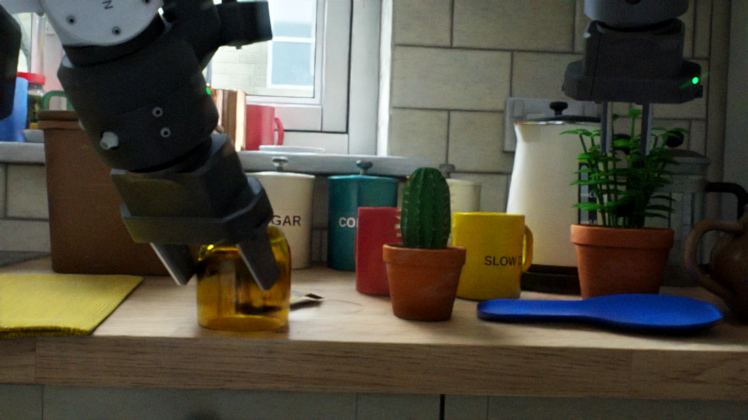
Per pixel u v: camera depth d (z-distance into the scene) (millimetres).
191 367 558
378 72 1477
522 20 1186
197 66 491
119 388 596
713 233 1210
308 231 1059
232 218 515
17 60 176
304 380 562
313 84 1508
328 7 1484
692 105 1204
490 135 1189
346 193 1043
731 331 666
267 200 540
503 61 1188
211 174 504
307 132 1526
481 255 791
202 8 479
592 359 572
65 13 399
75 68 454
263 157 1128
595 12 638
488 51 1187
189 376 558
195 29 481
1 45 168
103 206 898
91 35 410
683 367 576
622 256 743
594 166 904
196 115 486
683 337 628
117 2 409
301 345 561
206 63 545
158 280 875
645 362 574
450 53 1183
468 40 1183
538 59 1190
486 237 789
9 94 173
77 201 894
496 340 586
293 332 590
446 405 608
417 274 653
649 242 736
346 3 1485
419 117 1183
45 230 1161
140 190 524
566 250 893
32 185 1157
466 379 568
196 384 558
